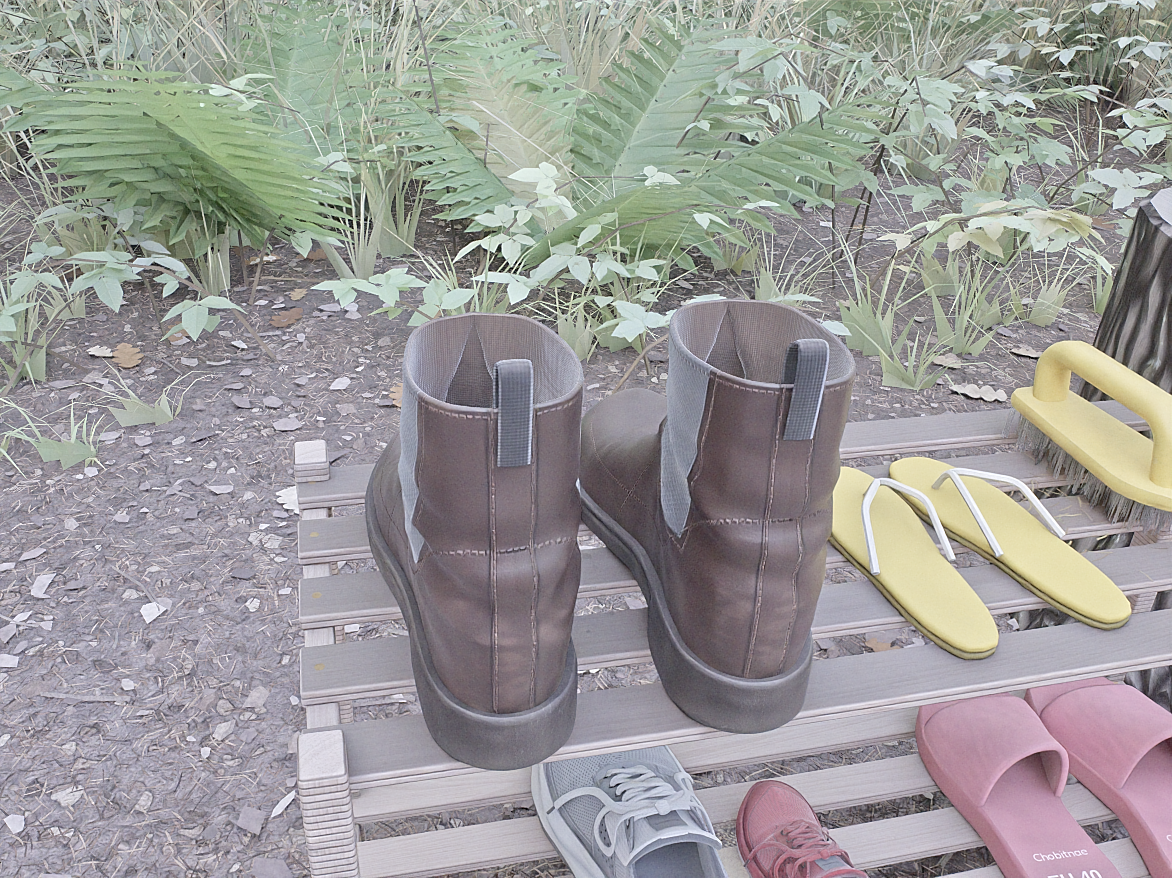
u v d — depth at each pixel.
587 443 0.692
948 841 0.845
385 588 0.617
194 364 1.735
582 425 0.712
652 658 0.568
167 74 1.468
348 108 2.252
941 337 1.912
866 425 0.803
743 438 0.454
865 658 0.580
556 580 0.458
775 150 1.936
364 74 2.284
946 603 0.606
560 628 0.472
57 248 1.566
